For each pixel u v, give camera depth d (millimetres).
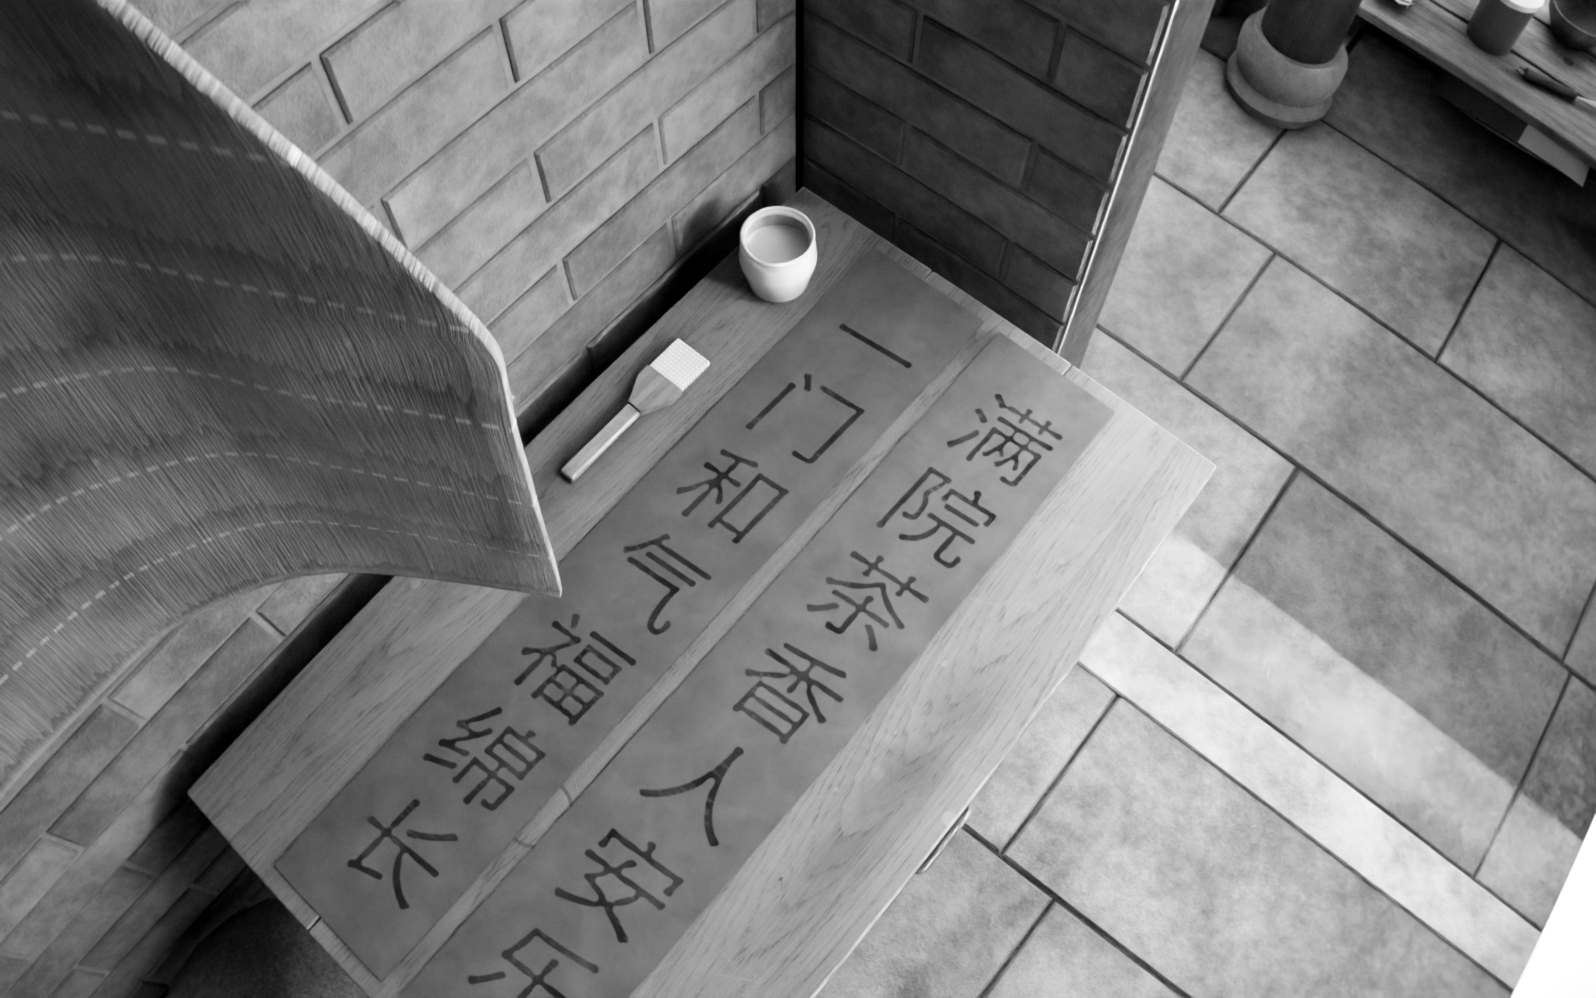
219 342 590
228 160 424
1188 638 1890
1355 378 2120
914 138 1185
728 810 1005
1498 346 2166
